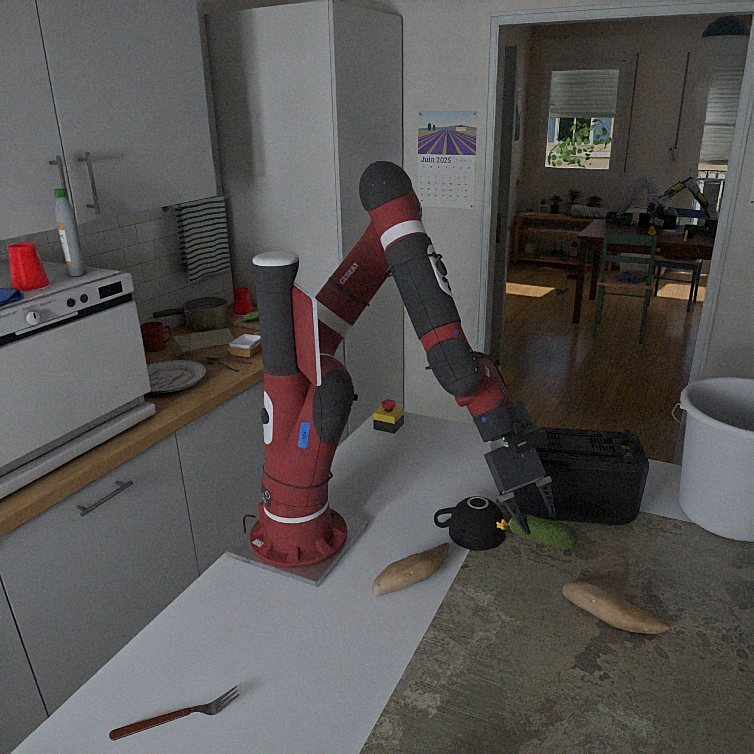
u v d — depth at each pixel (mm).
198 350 2385
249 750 920
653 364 4482
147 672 1053
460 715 967
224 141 2667
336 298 1373
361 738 936
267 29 2388
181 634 1130
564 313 5586
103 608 1759
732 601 1171
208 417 2028
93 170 1791
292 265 1108
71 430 1614
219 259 2723
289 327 1143
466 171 2836
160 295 2538
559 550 1322
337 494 1533
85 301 1585
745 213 2389
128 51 1822
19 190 1606
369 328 2930
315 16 2282
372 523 1424
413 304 1171
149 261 2457
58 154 1685
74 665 1697
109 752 918
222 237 2709
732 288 2504
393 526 1412
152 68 1910
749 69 2213
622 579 1236
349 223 2609
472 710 975
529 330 5193
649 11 2291
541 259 7143
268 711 981
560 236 7334
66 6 1626
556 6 2432
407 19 2713
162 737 941
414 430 1823
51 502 1525
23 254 1523
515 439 1150
